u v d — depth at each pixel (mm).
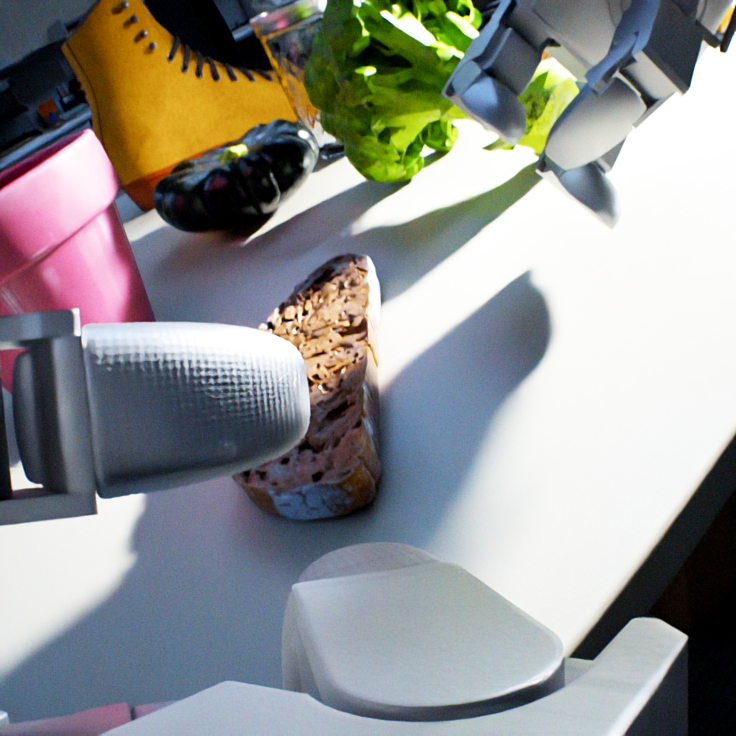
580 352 260
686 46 245
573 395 243
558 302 293
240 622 215
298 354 104
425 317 323
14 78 3020
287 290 407
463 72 291
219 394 92
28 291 328
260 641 205
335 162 589
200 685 199
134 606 238
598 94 252
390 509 232
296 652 58
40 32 4975
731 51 477
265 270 446
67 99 2975
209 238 549
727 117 382
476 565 200
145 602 238
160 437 88
